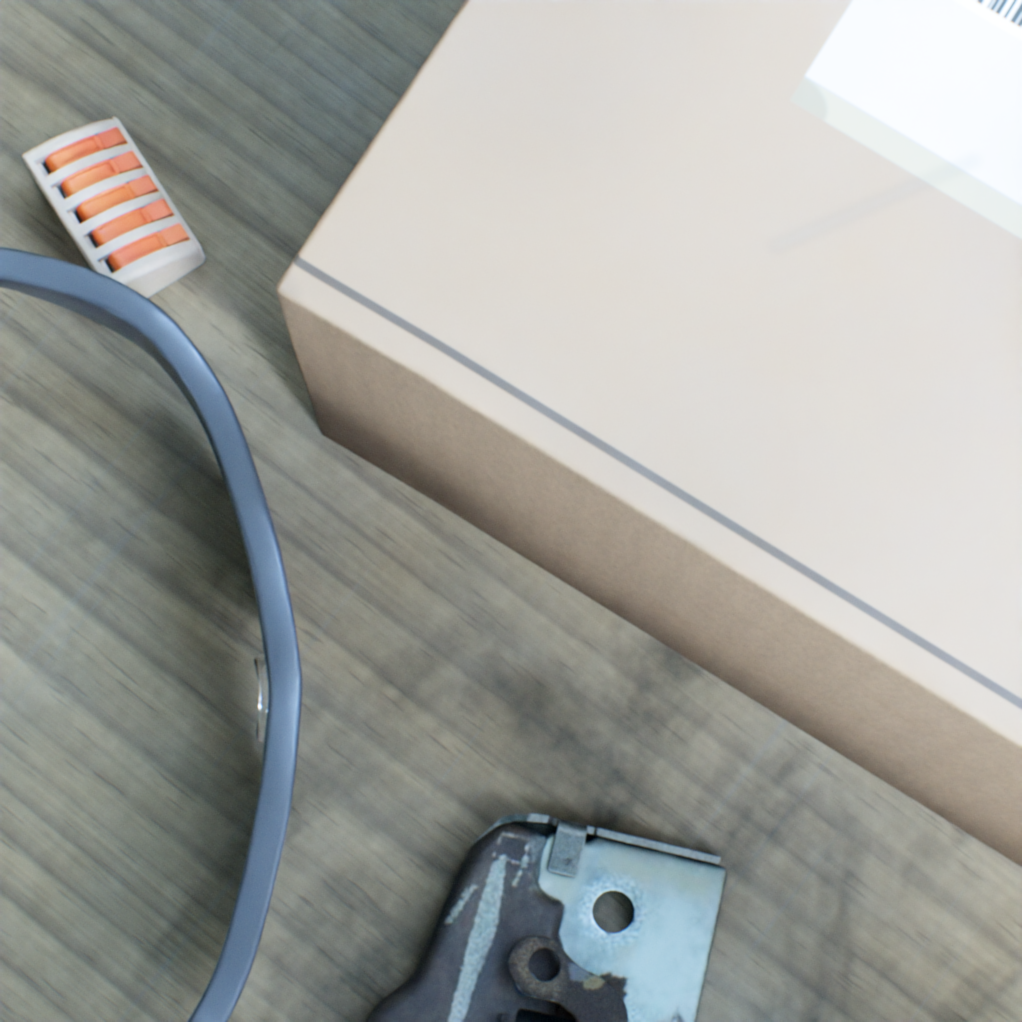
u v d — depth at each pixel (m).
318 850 0.468
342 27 0.499
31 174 0.492
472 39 0.383
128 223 0.476
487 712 0.473
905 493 0.371
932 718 0.382
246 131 0.495
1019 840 0.439
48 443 0.482
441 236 0.377
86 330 0.487
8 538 0.478
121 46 0.498
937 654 0.366
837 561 0.369
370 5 0.500
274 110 0.496
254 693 0.473
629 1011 0.458
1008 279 0.377
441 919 0.457
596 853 0.463
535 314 0.375
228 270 0.489
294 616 0.476
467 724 0.473
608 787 0.471
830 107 0.382
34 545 0.478
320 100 0.496
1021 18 0.385
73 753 0.471
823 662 0.392
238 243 0.490
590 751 0.472
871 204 0.379
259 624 0.476
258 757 0.471
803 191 0.379
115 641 0.475
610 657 0.476
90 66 0.497
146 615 0.476
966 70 0.384
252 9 0.500
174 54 0.498
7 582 0.477
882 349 0.375
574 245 0.377
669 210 0.379
